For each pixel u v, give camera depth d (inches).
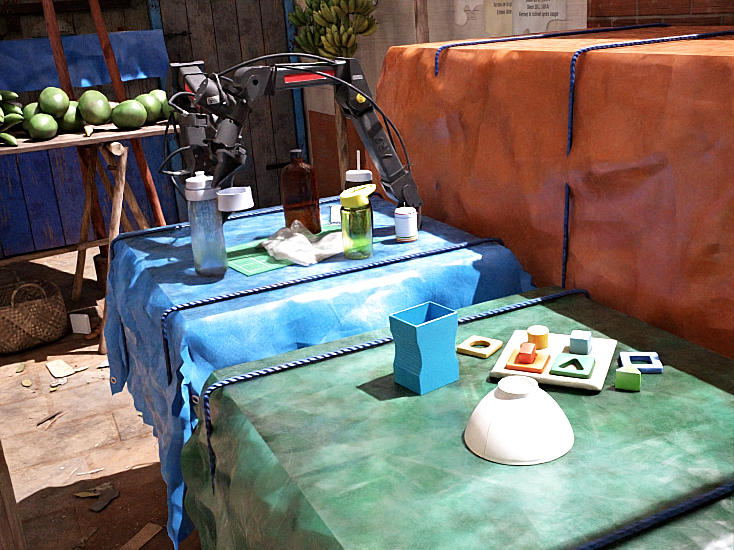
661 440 42.15
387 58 94.45
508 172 75.06
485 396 43.74
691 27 90.05
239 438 47.39
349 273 67.25
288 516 40.30
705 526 35.23
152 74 192.67
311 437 44.93
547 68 68.73
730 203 52.87
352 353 55.49
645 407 45.60
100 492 95.01
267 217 87.74
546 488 38.77
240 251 75.43
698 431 42.77
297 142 217.50
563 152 67.81
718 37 70.63
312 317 62.63
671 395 46.68
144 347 71.04
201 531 57.52
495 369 50.66
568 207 68.24
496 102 74.77
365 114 72.98
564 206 69.26
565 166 67.31
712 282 56.40
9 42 178.78
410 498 38.75
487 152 76.86
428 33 141.34
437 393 48.92
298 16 164.79
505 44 82.93
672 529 35.20
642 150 58.73
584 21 112.57
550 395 47.70
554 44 77.32
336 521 37.41
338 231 79.81
